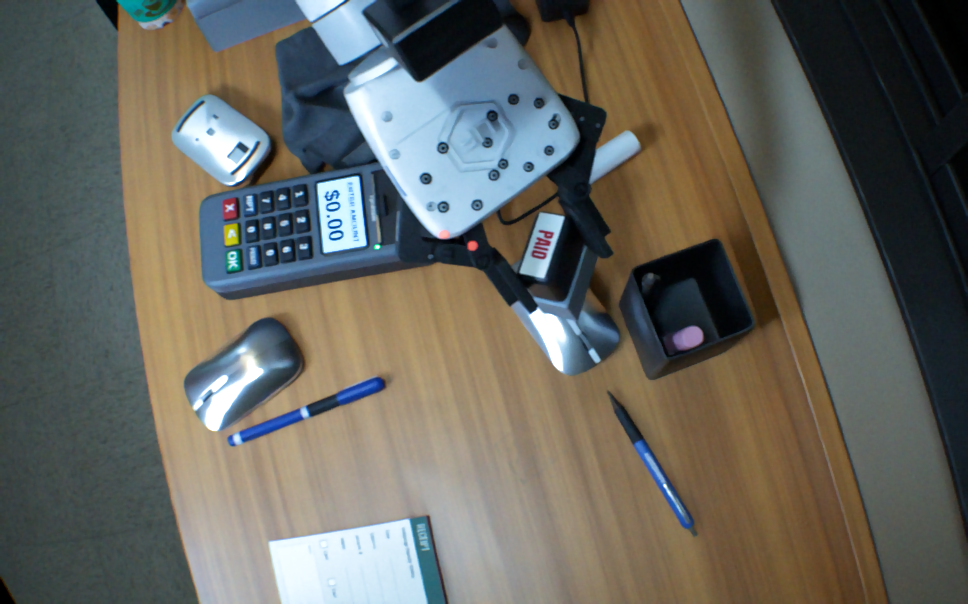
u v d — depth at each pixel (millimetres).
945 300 457
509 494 667
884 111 489
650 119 756
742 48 620
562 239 495
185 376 687
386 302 708
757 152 656
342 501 662
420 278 714
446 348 698
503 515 662
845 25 505
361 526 657
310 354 694
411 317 704
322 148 728
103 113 1587
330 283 711
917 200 473
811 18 505
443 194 438
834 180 530
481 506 664
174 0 760
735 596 646
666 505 666
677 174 742
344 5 385
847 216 526
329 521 658
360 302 707
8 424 1403
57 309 1472
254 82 763
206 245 667
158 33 780
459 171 436
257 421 678
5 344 1448
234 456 670
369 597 636
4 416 1407
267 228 667
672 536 659
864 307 535
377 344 698
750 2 576
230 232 666
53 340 1455
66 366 1442
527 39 777
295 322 702
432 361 695
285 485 664
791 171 598
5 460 1382
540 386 691
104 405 1424
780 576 650
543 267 489
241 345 673
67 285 1485
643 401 688
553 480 670
